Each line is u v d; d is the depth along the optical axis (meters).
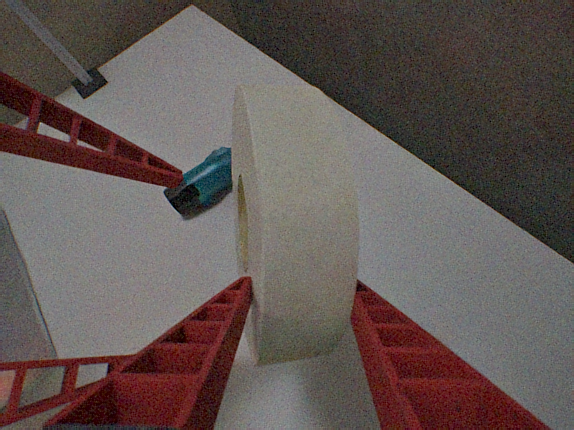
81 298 0.466
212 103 0.592
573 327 0.336
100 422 0.075
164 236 0.485
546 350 0.332
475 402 0.077
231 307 0.117
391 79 0.599
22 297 0.475
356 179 0.463
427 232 0.409
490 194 0.601
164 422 0.079
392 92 0.622
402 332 0.104
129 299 0.450
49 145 0.128
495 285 0.367
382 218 0.429
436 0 0.428
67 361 0.108
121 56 0.716
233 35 0.669
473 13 0.402
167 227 0.491
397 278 0.392
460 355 0.344
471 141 0.549
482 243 0.390
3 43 0.657
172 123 0.589
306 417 0.347
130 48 0.723
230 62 0.633
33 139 0.124
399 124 0.673
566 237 0.529
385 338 0.104
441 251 0.396
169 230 0.488
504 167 0.531
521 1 0.353
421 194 0.433
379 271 0.400
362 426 0.334
